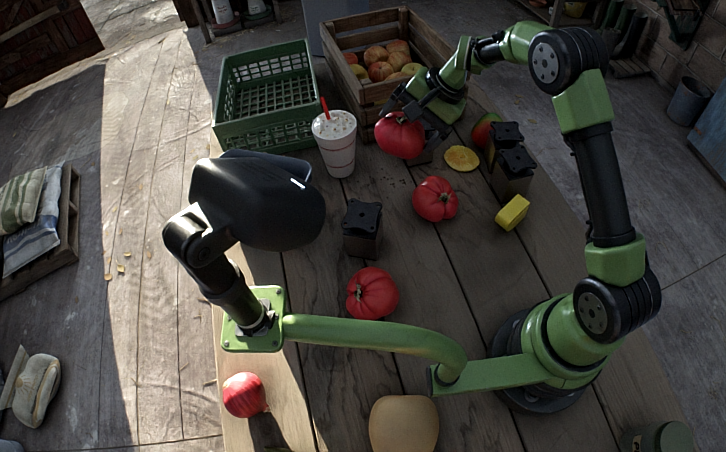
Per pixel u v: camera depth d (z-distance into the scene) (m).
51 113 2.812
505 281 0.659
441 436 0.520
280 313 0.325
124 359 1.429
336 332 0.311
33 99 3.101
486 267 0.680
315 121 0.766
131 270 1.699
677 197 1.594
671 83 2.054
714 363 1.098
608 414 0.491
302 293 0.691
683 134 1.855
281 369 0.611
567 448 0.475
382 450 0.453
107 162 2.226
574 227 0.705
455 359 0.327
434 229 0.742
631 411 0.485
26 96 3.198
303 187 0.248
